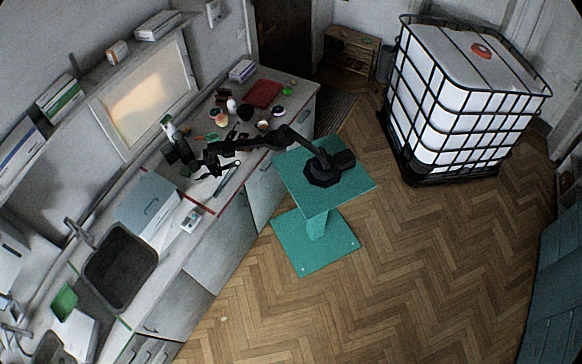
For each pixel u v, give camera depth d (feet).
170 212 4.688
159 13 3.875
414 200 8.099
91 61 3.410
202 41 5.393
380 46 10.355
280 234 7.645
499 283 6.502
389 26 9.538
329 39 11.289
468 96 5.271
